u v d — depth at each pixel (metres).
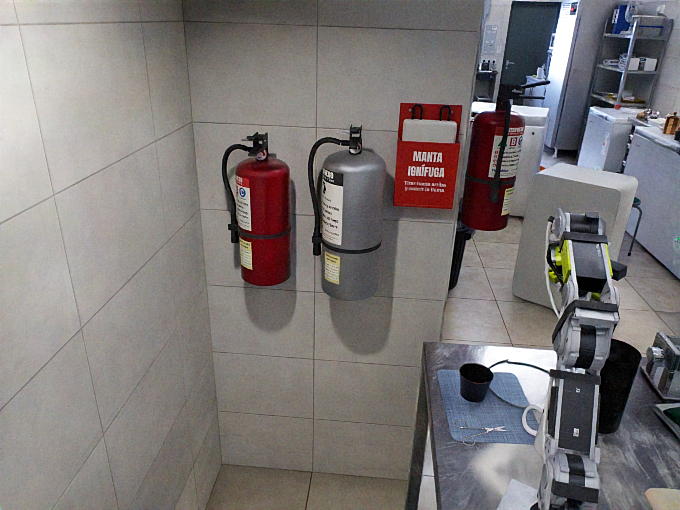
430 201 1.590
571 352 0.875
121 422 1.266
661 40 5.933
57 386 0.995
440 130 1.513
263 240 1.549
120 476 1.279
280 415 2.065
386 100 1.537
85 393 1.096
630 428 1.226
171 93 1.441
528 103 8.835
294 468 2.176
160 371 1.485
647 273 4.020
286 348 1.931
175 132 1.485
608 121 5.581
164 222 1.448
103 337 1.156
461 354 1.476
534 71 9.741
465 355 1.472
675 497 1.047
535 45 9.559
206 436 1.960
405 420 2.023
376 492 2.093
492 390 1.326
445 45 1.463
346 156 1.455
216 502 2.028
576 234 0.976
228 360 1.975
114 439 1.236
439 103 1.529
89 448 1.126
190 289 1.688
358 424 2.051
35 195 0.896
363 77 1.516
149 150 1.326
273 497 2.057
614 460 1.135
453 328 3.220
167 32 1.390
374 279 1.599
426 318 1.829
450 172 1.549
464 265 4.049
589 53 6.743
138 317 1.323
